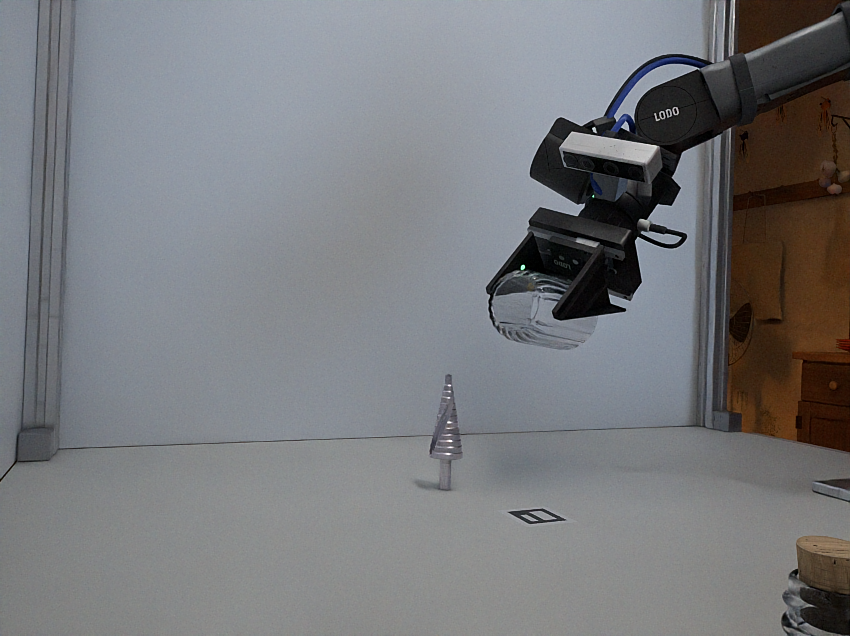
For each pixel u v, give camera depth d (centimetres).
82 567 39.2
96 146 72.0
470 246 88.5
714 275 100.6
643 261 99.0
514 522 50.8
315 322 80.9
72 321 71.2
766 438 93.5
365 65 83.0
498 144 90.0
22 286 64.6
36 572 38.2
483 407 89.4
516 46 90.9
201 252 76.0
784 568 43.0
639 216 64.9
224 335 77.0
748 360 351.8
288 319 79.7
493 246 89.8
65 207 68.7
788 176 333.7
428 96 86.2
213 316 76.5
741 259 350.3
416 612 34.8
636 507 56.1
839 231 308.2
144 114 73.7
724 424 98.1
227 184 77.0
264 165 78.6
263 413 78.7
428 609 35.2
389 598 36.4
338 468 66.4
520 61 91.1
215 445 75.5
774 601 37.8
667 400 100.9
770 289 332.8
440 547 44.7
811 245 320.9
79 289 71.5
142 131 73.7
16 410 63.9
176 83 74.9
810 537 16.2
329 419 81.6
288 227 79.6
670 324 101.0
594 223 62.0
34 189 67.2
